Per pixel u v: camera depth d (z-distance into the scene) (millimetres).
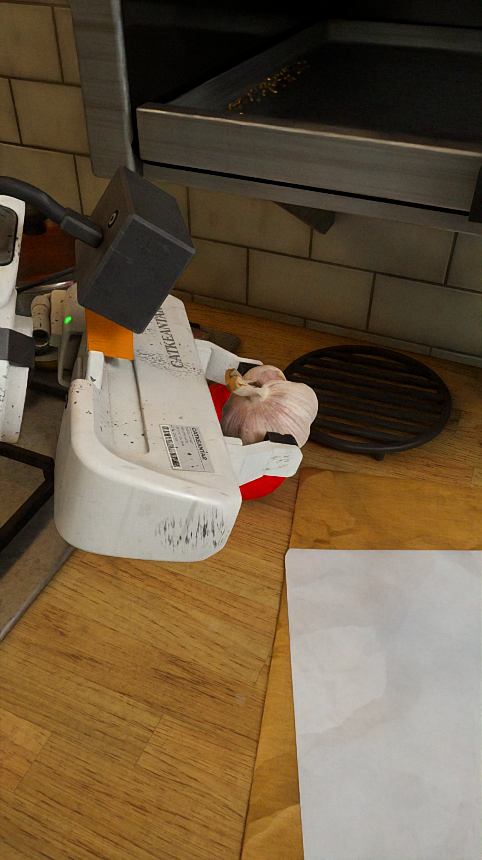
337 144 336
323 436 660
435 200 333
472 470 650
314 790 426
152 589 545
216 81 443
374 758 441
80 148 822
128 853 402
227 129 354
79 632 515
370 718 462
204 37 428
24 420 694
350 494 624
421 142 324
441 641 507
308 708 467
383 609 528
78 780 433
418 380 731
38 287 639
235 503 291
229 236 811
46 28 749
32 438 673
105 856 400
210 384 755
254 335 832
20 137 848
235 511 293
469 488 629
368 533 589
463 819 414
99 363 327
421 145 322
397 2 580
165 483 278
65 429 304
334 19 601
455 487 630
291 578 549
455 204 330
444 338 776
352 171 341
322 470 647
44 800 424
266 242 795
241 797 425
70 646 506
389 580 549
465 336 764
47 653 502
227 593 542
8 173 889
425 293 753
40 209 283
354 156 336
